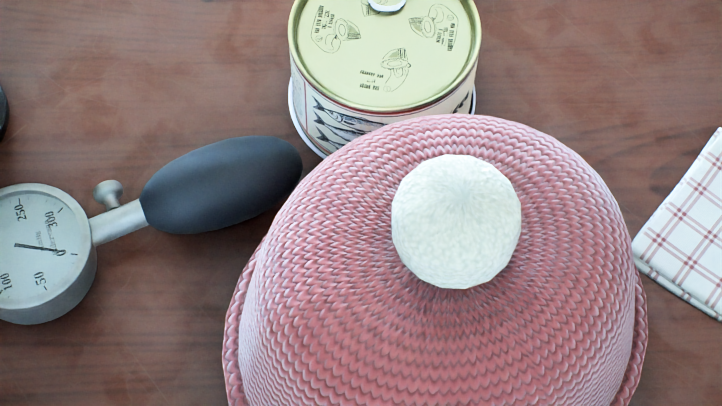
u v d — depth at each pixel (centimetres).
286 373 48.2
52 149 66.0
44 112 67.2
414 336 46.4
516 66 69.0
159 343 60.9
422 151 50.3
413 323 46.6
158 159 65.8
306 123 65.3
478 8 70.9
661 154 66.4
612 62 69.3
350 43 62.3
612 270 49.0
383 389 46.3
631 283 50.5
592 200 50.0
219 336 61.1
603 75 68.8
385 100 60.6
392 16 63.1
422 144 50.6
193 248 63.4
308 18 62.9
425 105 60.2
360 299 47.1
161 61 68.9
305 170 65.6
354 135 62.5
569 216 49.1
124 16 70.3
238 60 68.9
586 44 69.8
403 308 46.9
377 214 48.8
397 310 46.9
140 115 67.1
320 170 51.3
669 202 64.8
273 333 48.5
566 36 70.1
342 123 61.9
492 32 70.1
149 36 69.7
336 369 46.7
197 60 68.9
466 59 61.8
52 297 58.5
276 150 61.8
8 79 68.2
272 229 50.9
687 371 60.5
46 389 59.6
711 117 67.6
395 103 60.5
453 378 46.1
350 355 46.5
